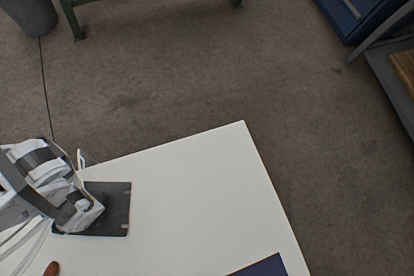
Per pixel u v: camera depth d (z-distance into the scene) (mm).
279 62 1718
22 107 1376
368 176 1530
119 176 607
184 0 1788
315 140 1559
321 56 1790
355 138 1605
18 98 1390
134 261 551
